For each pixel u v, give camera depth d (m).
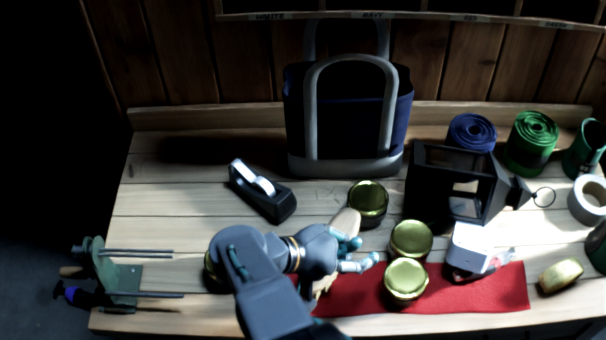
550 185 1.113
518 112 1.187
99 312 0.968
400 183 1.136
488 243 0.945
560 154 1.169
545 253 1.005
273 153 1.203
